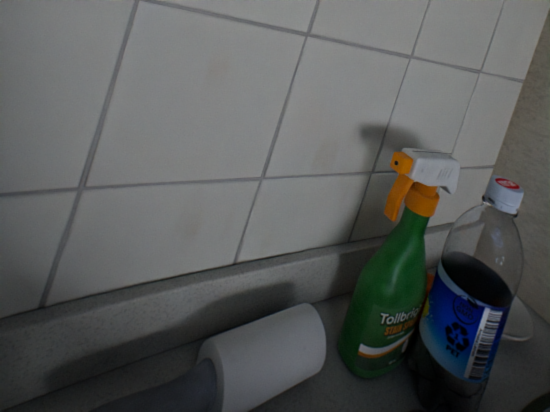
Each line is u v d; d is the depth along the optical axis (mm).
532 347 494
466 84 549
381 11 426
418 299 397
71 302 308
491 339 361
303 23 373
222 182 364
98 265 316
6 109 259
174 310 346
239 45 341
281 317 358
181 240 352
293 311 369
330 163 435
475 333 359
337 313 446
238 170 369
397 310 380
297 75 383
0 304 285
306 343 348
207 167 350
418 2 456
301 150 407
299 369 339
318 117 410
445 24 493
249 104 360
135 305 325
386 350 383
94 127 291
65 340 300
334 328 425
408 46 463
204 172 350
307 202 429
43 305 303
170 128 323
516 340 495
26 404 295
